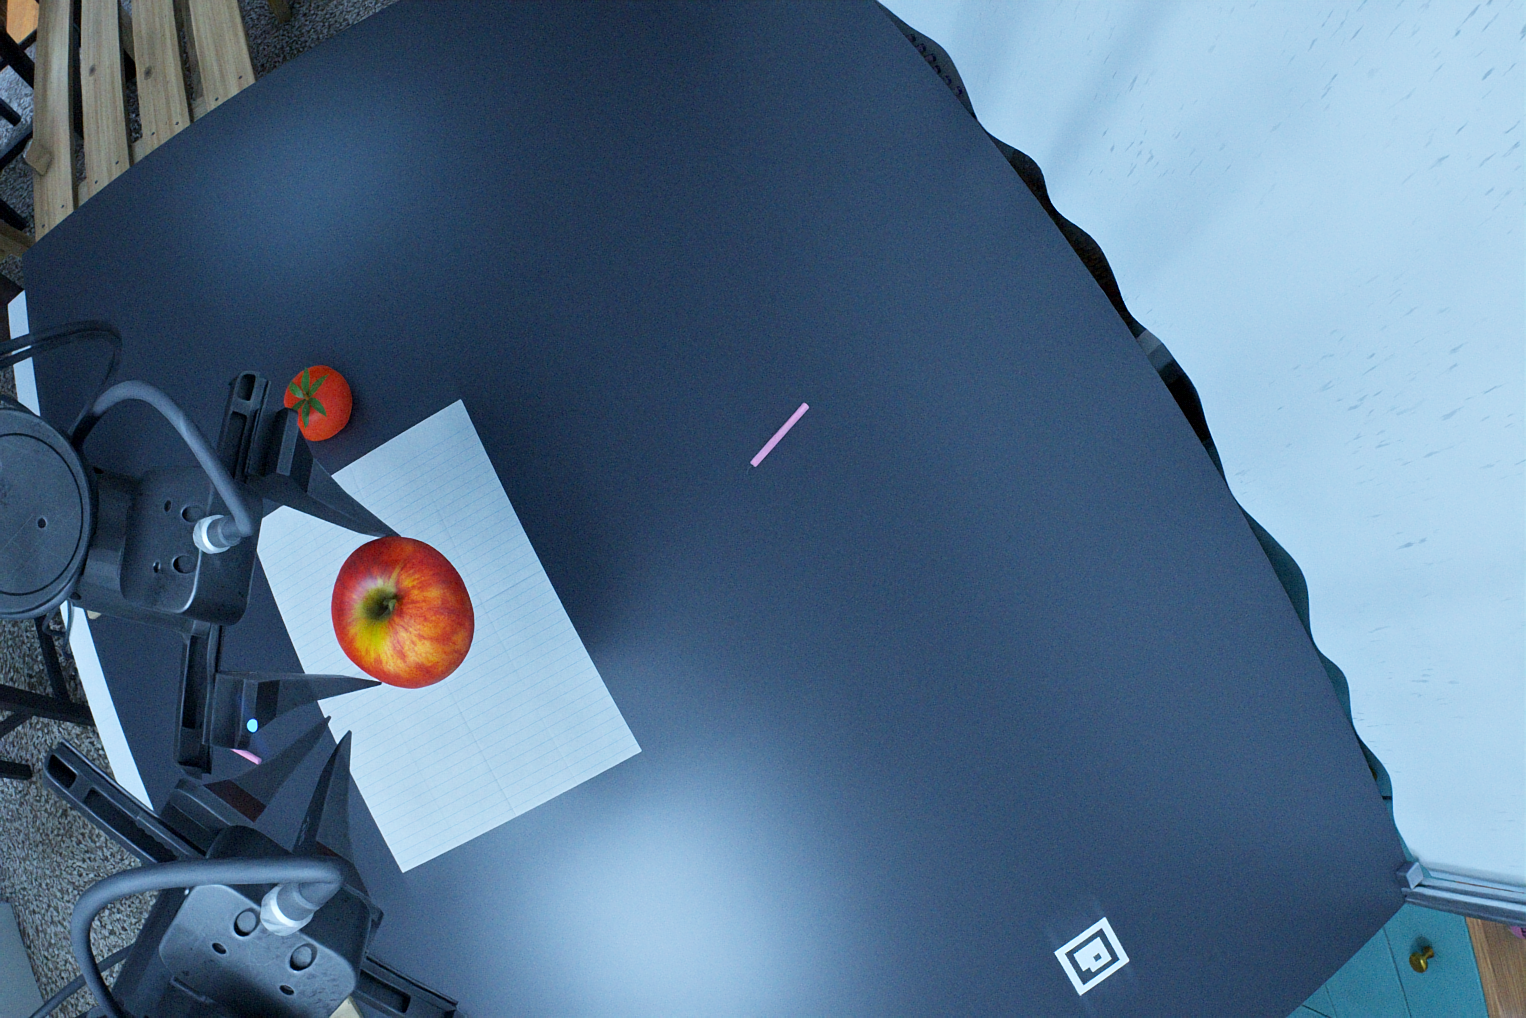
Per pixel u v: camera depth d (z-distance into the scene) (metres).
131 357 0.663
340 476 0.644
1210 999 0.563
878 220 0.709
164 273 0.683
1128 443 0.671
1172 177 0.574
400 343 0.671
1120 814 0.601
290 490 0.342
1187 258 0.592
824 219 0.707
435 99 0.730
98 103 1.057
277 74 0.739
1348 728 0.618
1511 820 0.450
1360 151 0.397
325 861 0.145
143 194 0.705
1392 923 0.780
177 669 0.600
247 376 0.338
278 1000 0.170
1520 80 0.271
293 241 0.692
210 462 0.205
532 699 0.610
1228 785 0.607
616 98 0.732
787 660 0.624
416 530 0.636
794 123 0.730
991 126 0.727
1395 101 0.352
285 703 0.323
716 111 0.731
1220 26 0.443
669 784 0.600
